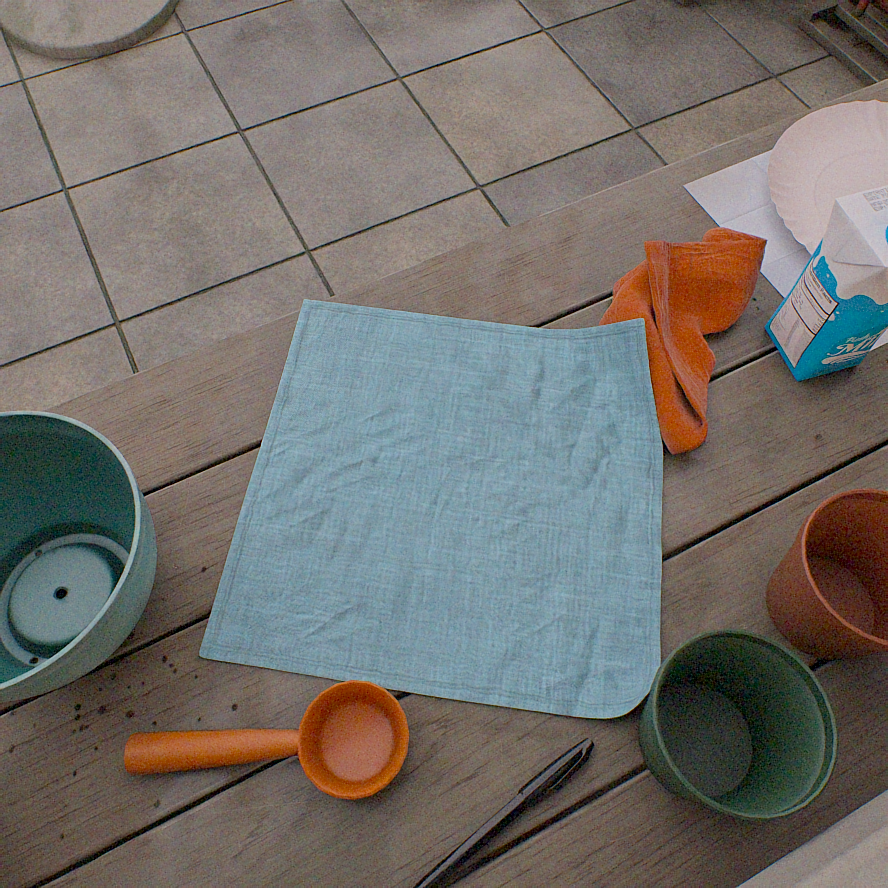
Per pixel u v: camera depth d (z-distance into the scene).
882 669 0.476
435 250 1.755
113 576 0.487
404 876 0.424
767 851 0.429
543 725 0.460
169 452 0.546
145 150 1.906
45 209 1.814
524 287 0.615
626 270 0.623
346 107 1.980
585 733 0.458
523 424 0.555
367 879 0.423
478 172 1.871
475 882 0.422
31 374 1.598
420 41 2.103
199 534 0.517
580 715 0.460
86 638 0.381
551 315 0.603
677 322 0.577
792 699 0.408
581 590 0.497
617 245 0.636
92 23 2.050
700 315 0.585
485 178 1.862
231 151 1.904
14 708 0.473
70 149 1.907
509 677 0.472
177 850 0.429
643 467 0.538
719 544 0.514
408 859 0.427
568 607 0.492
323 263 1.737
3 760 0.451
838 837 0.345
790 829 0.434
